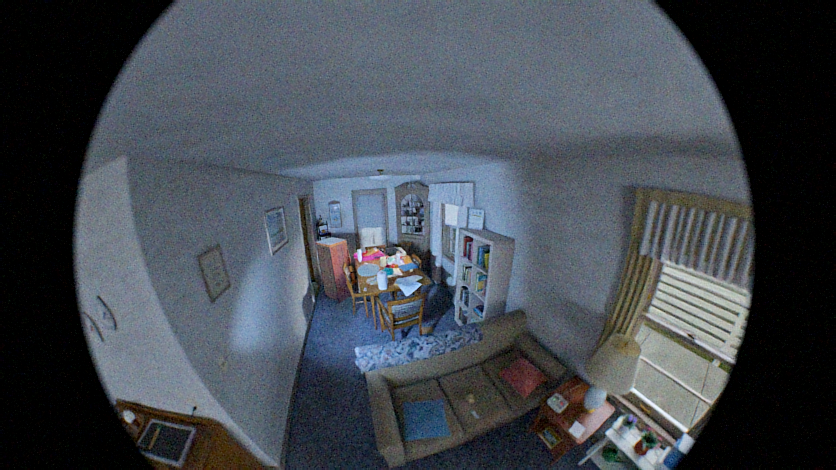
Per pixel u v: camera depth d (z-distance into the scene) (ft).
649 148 2.180
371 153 5.339
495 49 0.998
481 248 8.040
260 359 4.475
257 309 4.987
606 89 1.108
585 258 4.492
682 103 0.735
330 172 9.666
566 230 5.041
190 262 2.574
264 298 5.568
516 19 0.681
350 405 5.847
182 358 1.980
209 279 3.059
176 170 2.171
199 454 1.609
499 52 1.024
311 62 1.062
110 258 1.240
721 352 1.170
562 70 1.064
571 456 3.277
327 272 12.195
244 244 4.732
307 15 0.623
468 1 0.611
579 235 4.629
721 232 1.258
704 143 1.086
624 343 3.042
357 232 16.952
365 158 6.173
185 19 0.308
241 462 2.400
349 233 16.769
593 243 4.225
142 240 1.518
